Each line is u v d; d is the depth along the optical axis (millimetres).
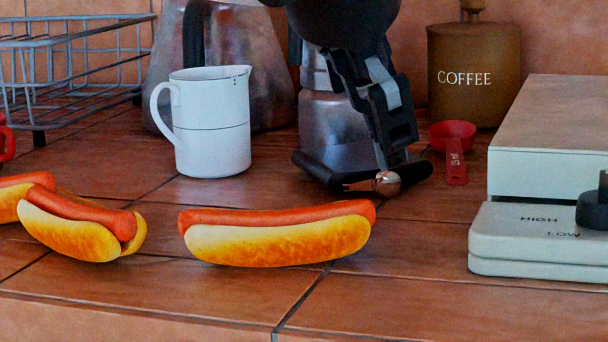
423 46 1079
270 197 754
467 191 749
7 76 1281
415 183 778
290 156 882
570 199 676
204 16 900
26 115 1135
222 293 561
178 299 553
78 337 551
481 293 544
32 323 561
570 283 551
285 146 925
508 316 510
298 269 599
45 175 695
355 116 870
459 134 889
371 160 772
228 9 963
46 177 695
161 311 538
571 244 545
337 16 553
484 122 953
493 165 627
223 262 593
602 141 625
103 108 1035
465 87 947
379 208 719
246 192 770
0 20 1224
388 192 735
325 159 780
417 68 1087
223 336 516
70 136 1007
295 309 537
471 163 833
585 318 501
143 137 986
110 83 1227
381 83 569
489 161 627
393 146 602
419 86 1092
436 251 617
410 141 604
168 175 831
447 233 651
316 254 588
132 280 585
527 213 598
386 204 724
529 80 867
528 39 1036
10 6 1251
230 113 804
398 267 592
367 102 612
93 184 811
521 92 809
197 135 803
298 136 917
